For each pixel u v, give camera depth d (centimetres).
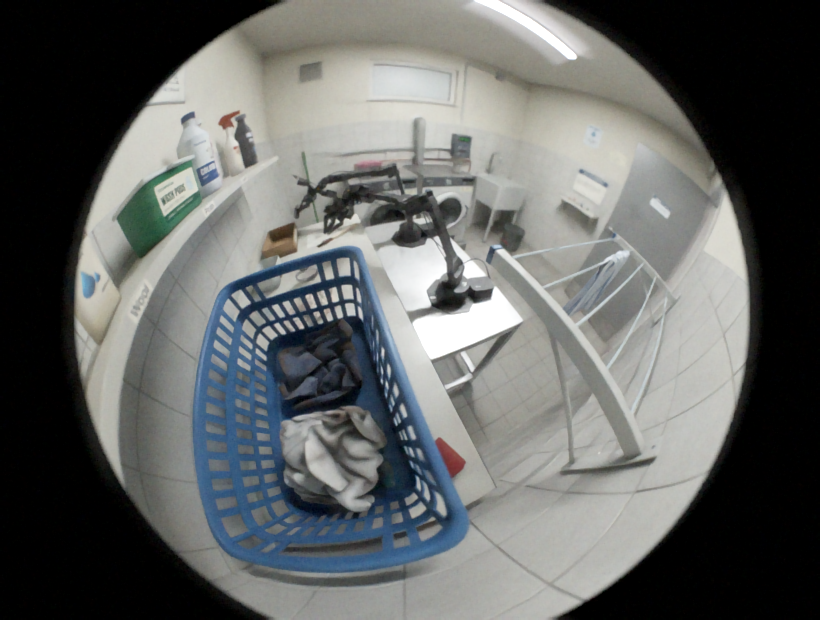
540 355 151.9
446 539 11.8
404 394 22.8
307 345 50.0
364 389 47.3
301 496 24.1
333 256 41.8
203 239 39.3
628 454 12.4
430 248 106.0
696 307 15.6
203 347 23.9
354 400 45.3
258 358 41.7
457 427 42.2
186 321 29.5
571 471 23.2
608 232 124.9
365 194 66.0
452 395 132.4
